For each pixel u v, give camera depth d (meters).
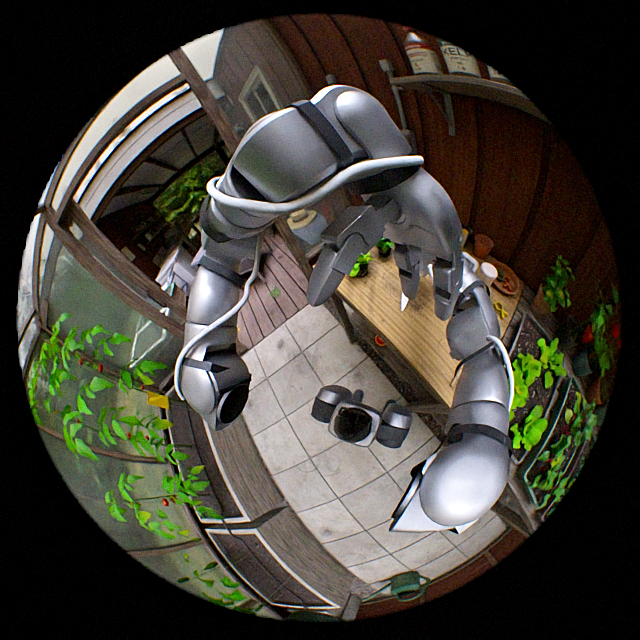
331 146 0.055
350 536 0.528
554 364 0.143
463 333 0.161
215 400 0.143
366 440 0.359
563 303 0.125
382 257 0.588
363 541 0.473
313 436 1.048
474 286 0.154
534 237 0.210
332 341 1.374
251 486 0.738
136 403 3.539
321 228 1.385
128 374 0.601
